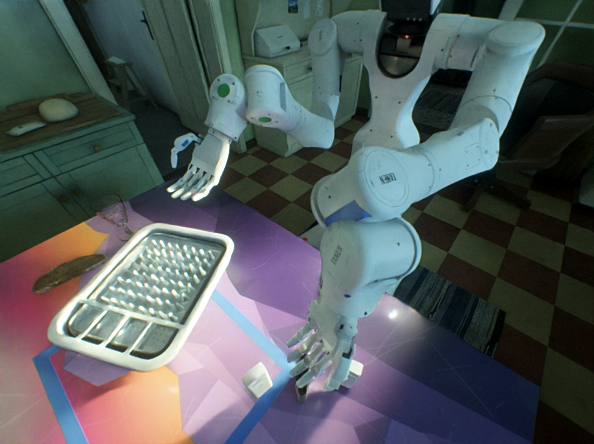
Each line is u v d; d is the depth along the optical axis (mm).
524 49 453
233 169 2434
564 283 1494
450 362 528
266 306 624
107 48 3763
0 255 1155
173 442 445
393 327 582
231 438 447
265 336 572
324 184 304
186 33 2039
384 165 256
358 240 234
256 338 570
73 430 460
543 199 2037
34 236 1217
